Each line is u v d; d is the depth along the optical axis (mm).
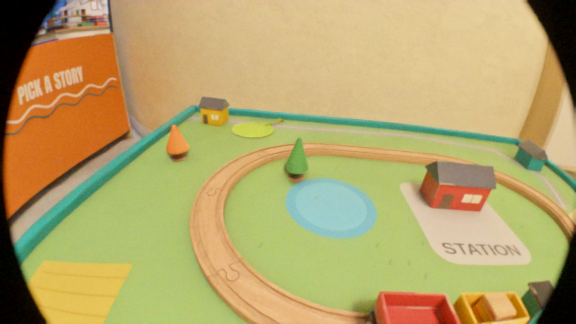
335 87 858
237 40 910
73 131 1114
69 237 269
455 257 291
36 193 1011
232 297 222
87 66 1144
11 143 768
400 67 772
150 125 1478
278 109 967
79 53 1075
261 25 849
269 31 848
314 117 693
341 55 805
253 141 552
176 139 429
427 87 779
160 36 1099
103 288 221
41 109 911
